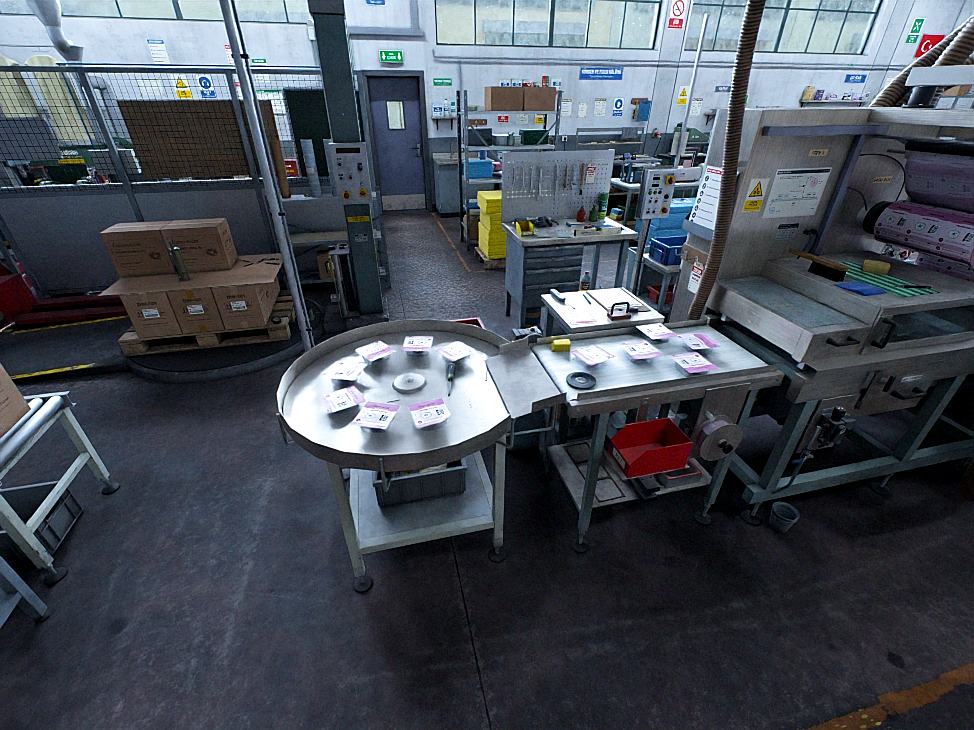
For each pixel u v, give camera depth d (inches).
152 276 139.04
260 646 67.07
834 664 64.99
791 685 62.67
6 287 158.16
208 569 77.95
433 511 76.00
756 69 319.80
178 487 94.25
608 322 84.96
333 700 61.09
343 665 64.84
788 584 75.63
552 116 303.58
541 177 146.35
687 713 59.82
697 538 83.47
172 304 130.88
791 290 80.60
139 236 133.66
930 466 99.73
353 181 132.32
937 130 79.96
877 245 90.54
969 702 60.93
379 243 197.21
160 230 134.17
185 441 106.78
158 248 136.47
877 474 88.45
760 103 333.22
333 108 124.53
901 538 83.50
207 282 134.61
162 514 88.18
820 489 93.88
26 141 153.39
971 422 113.18
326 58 118.51
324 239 177.23
